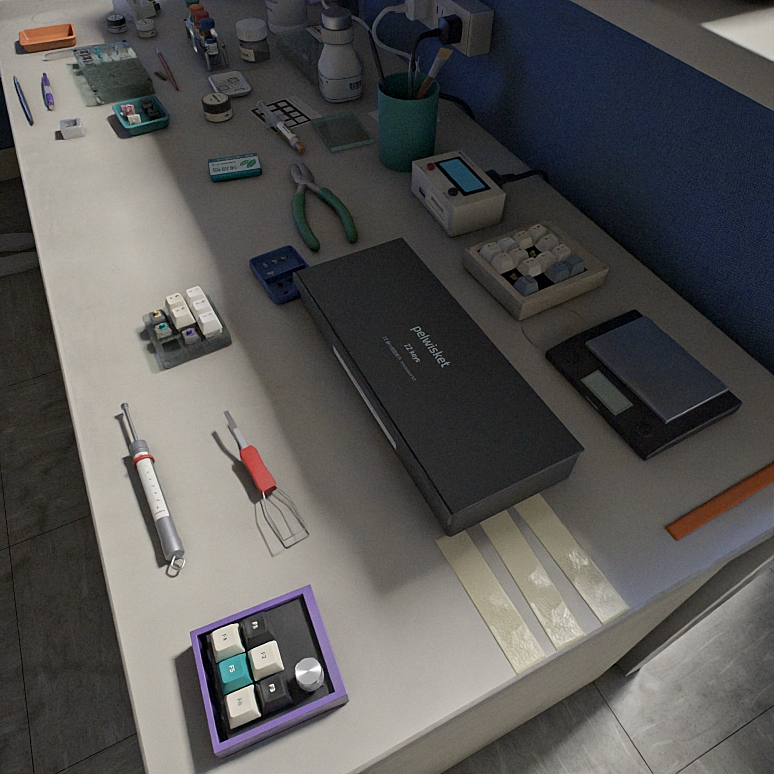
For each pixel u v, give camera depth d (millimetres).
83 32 1006
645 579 420
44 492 1291
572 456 438
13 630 1110
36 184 723
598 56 627
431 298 542
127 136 794
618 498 460
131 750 991
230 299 598
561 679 742
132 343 560
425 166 678
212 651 373
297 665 348
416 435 448
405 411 462
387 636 395
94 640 1100
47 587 1161
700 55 285
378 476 471
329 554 430
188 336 538
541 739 1003
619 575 421
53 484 1303
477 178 662
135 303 593
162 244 652
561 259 595
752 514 451
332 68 817
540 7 677
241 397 520
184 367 541
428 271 565
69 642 1097
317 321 561
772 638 1106
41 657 1081
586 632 397
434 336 512
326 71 822
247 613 383
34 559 1197
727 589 732
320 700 352
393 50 869
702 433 498
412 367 490
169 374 536
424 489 447
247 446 472
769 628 1117
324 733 360
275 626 382
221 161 736
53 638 1102
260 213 688
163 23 1031
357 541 437
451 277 619
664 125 584
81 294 601
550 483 458
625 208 668
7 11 1062
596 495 461
